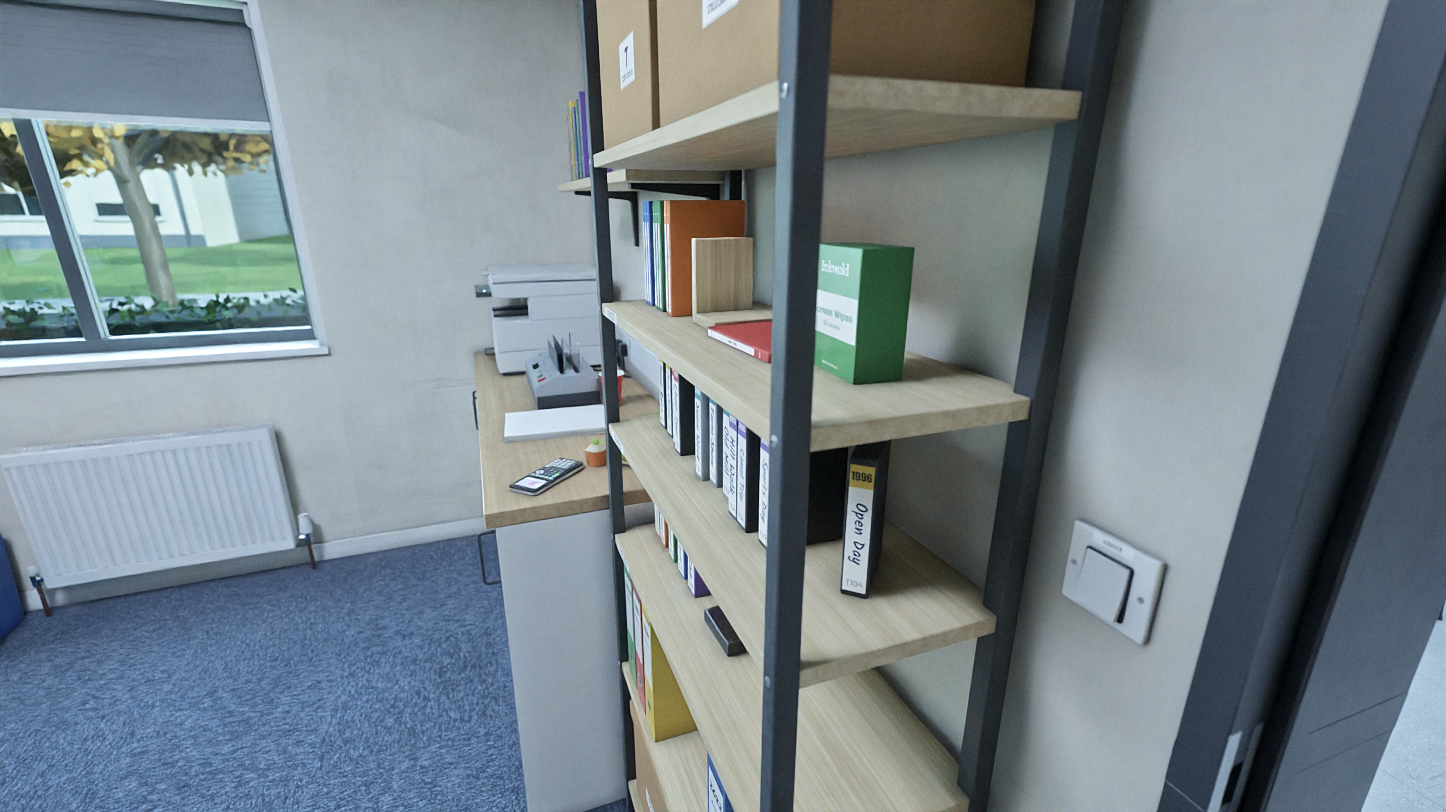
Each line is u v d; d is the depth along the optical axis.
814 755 0.827
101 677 2.107
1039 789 0.719
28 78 2.103
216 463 2.439
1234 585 0.496
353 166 2.417
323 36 2.278
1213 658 0.517
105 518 2.366
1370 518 0.462
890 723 0.878
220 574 2.650
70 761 1.796
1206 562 0.521
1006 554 0.666
